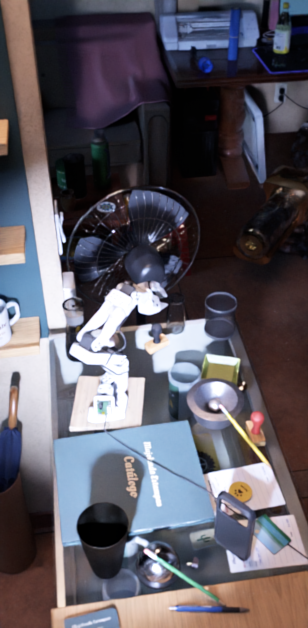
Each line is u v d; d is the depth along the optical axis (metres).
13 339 1.680
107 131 3.803
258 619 1.170
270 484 1.383
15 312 1.729
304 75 3.646
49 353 1.696
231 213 3.981
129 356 1.820
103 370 1.839
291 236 3.613
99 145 3.212
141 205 1.883
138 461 1.399
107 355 1.403
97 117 3.880
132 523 1.288
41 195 1.543
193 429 1.999
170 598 1.199
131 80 3.878
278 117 4.741
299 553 1.265
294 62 3.754
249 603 1.192
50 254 1.651
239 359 1.636
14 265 1.635
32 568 2.262
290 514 1.339
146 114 3.638
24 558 2.211
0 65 1.325
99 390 1.465
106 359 1.406
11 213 1.542
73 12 4.085
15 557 2.179
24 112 1.411
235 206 4.041
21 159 1.460
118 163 3.789
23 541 2.158
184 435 1.452
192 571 1.655
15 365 1.871
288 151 4.590
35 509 2.319
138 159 3.786
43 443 2.102
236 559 1.256
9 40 1.314
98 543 1.241
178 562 1.225
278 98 4.609
